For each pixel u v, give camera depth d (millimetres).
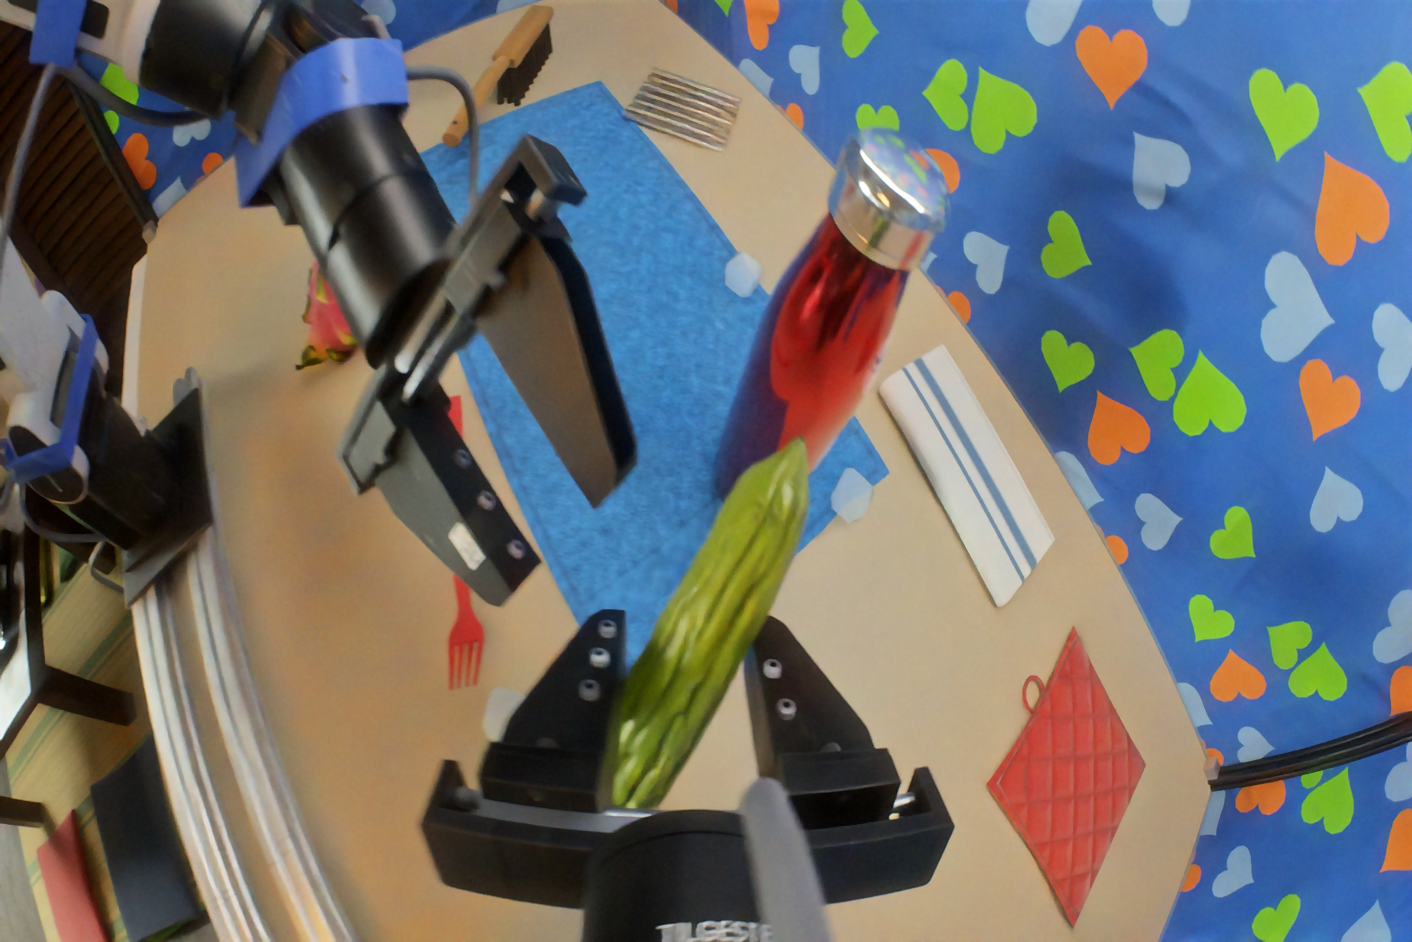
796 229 532
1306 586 259
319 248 142
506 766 115
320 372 361
